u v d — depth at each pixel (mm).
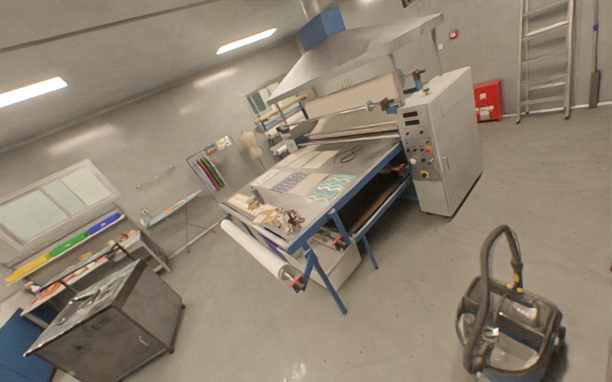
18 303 3221
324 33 2451
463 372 1358
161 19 2072
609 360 1088
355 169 2134
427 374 1420
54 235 3615
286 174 2879
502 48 3211
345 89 2829
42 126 3178
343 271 2234
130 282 2405
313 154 3102
